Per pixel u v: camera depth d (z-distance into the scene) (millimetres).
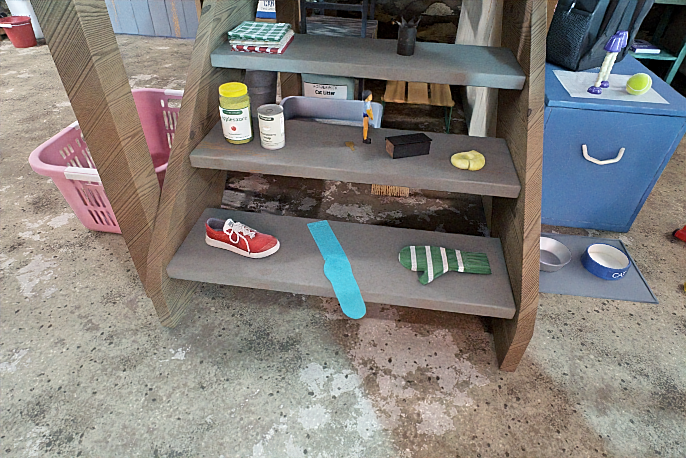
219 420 967
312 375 1062
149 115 1773
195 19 3176
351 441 938
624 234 1542
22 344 1108
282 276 1058
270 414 981
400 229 1218
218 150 1153
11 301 1219
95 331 1147
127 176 969
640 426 984
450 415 991
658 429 979
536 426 977
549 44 1516
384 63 1164
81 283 1281
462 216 1599
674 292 1322
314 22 2369
